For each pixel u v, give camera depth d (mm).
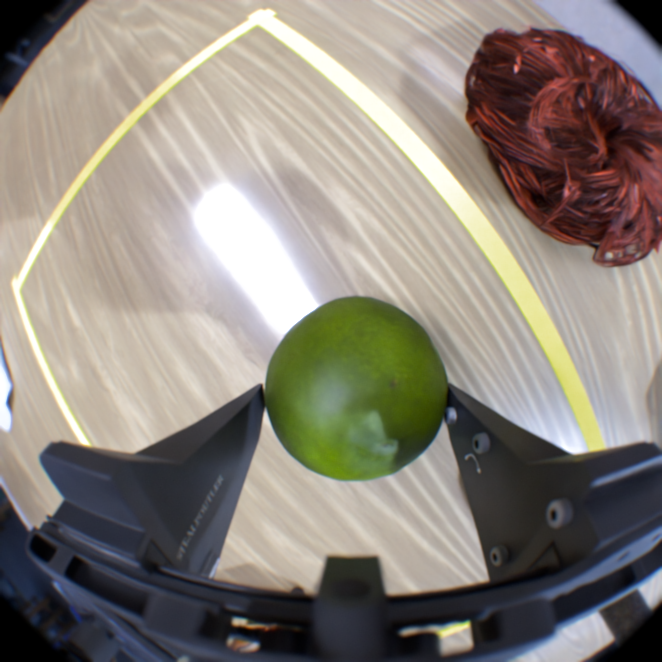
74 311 189
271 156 161
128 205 175
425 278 158
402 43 143
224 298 172
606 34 93
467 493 95
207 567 74
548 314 150
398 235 157
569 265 146
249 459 108
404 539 173
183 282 174
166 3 157
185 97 164
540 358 153
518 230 148
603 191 93
